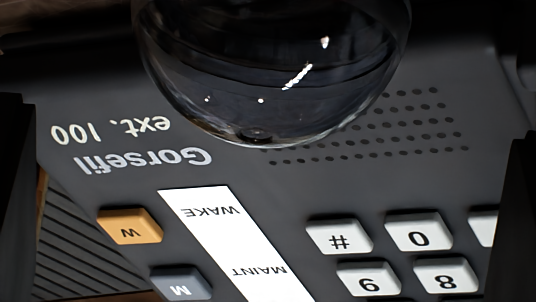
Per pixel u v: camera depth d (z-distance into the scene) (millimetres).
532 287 200
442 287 369
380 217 355
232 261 385
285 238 372
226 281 396
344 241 360
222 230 373
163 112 336
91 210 378
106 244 3382
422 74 307
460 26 299
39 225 743
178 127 339
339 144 333
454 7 302
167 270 393
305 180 348
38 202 743
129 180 363
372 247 362
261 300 400
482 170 331
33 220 225
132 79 330
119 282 3630
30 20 350
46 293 3778
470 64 301
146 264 396
